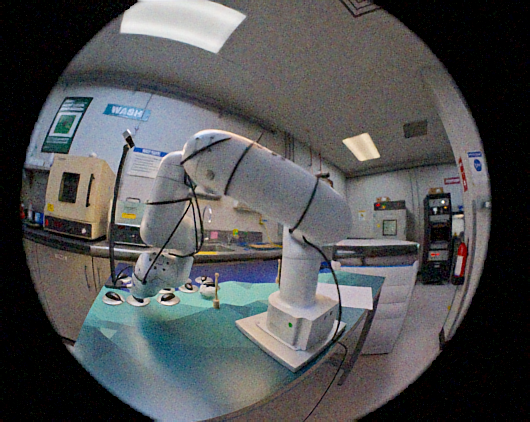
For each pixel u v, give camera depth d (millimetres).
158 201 254
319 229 186
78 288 434
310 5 433
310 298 264
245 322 305
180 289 463
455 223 1435
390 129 1790
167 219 260
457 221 1387
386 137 2037
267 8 534
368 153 2763
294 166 192
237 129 1992
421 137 1587
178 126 1513
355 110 1670
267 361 189
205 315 338
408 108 1184
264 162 181
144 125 1272
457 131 397
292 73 1306
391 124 1666
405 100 1087
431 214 1692
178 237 279
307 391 484
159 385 88
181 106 1523
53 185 409
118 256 677
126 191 1181
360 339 533
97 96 838
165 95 1388
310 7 455
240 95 1736
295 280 270
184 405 67
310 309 246
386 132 1906
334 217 184
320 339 226
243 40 909
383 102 1320
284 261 297
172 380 108
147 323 235
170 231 265
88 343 82
